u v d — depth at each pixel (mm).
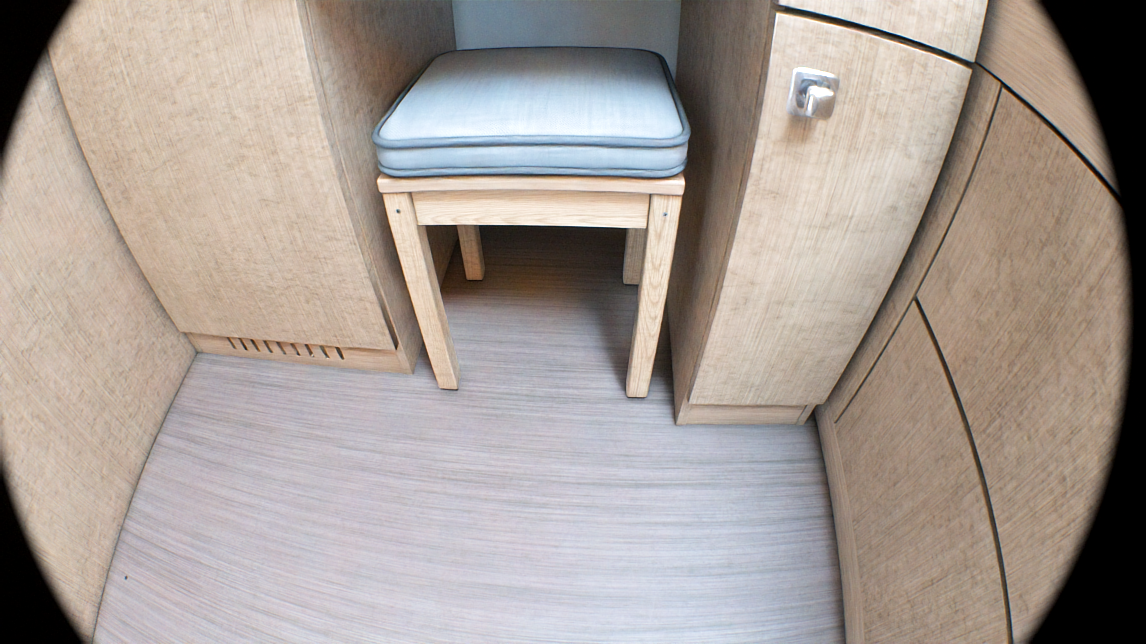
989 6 239
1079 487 173
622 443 688
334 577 551
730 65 427
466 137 447
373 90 551
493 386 758
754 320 519
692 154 644
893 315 470
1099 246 173
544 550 587
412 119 468
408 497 635
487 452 683
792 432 684
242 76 408
